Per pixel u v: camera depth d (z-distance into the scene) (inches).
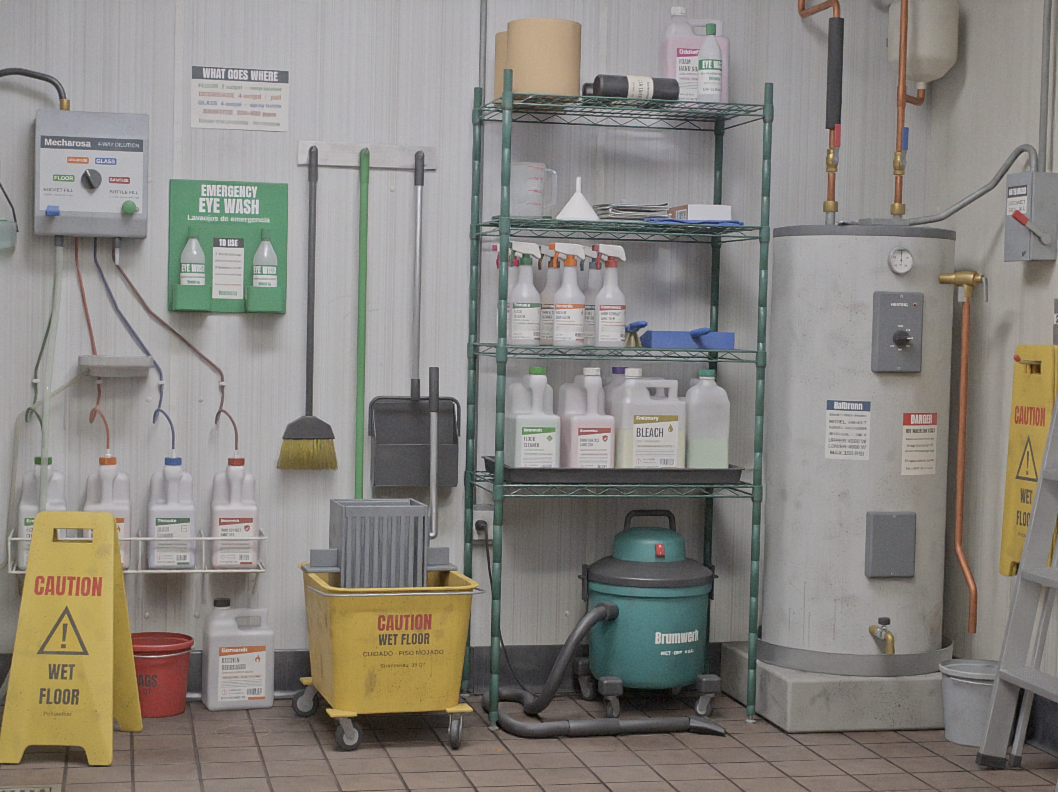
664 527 218.98
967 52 214.30
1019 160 201.53
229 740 188.96
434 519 201.95
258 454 208.33
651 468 199.28
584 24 213.91
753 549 201.48
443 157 211.15
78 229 198.65
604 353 216.36
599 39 214.31
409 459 207.70
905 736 198.13
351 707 184.87
